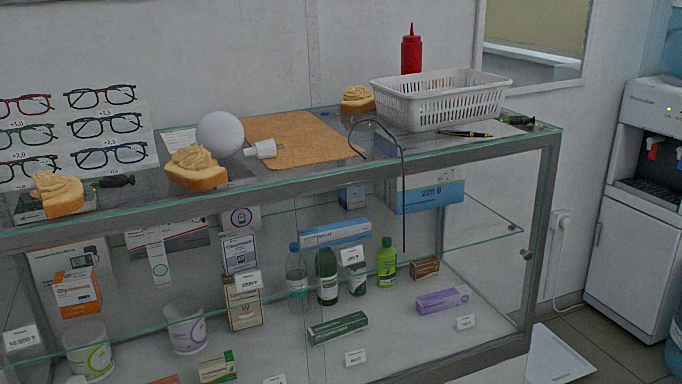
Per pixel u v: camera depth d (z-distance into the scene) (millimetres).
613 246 1901
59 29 1069
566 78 1639
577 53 1618
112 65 1133
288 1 1226
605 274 1961
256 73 1262
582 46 1615
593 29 1597
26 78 1080
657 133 1776
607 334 1945
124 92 1019
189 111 1234
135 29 1123
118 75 1145
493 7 1438
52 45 1075
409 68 1273
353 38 1324
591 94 1720
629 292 1872
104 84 1141
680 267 1724
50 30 1064
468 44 1463
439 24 1404
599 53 1665
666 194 1720
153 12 1124
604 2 1594
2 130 914
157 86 1185
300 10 1245
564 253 1981
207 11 1166
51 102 1114
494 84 1129
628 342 1901
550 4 1508
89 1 1071
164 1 1125
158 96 1194
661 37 1745
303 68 1303
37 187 779
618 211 1850
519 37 1510
